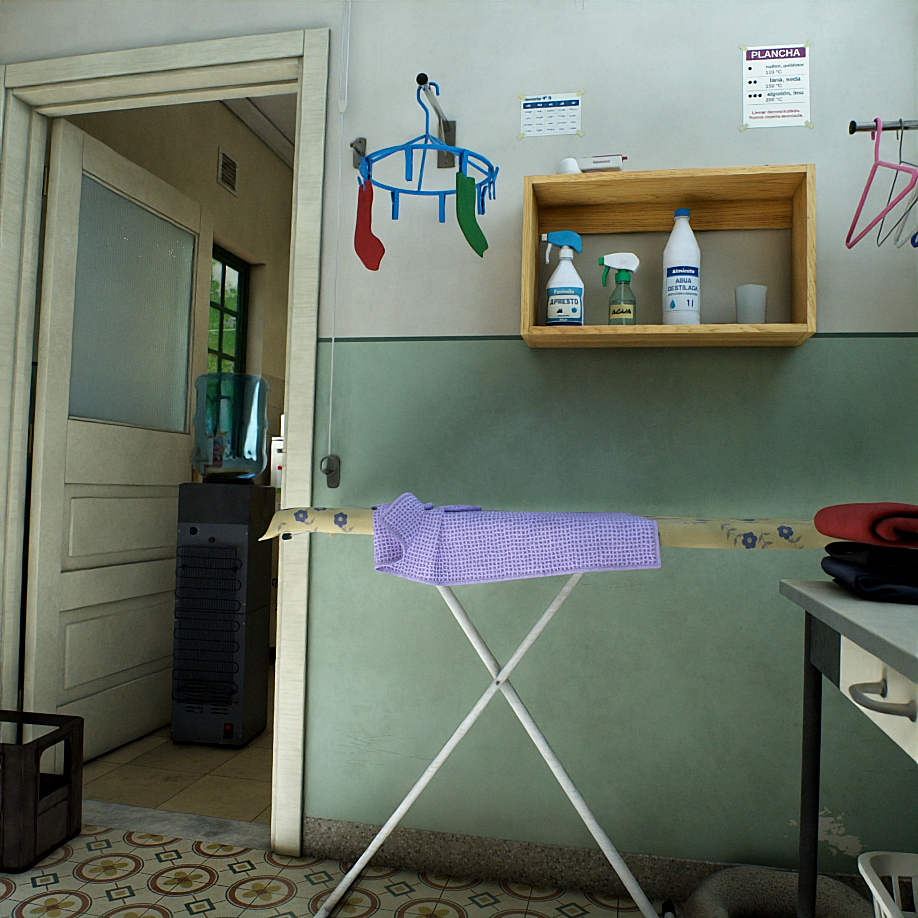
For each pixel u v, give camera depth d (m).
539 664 1.915
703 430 1.864
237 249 4.014
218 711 2.821
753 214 1.849
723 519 1.685
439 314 2.005
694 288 1.768
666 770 1.845
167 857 1.969
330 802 2.003
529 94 1.985
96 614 2.664
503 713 1.927
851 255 1.815
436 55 2.039
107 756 2.684
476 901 1.807
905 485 1.770
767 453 1.833
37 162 2.395
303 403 2.050
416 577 1.542
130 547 2.826
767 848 1.792
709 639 1.840
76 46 2.261
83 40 2.258
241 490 2.847
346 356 2.049
